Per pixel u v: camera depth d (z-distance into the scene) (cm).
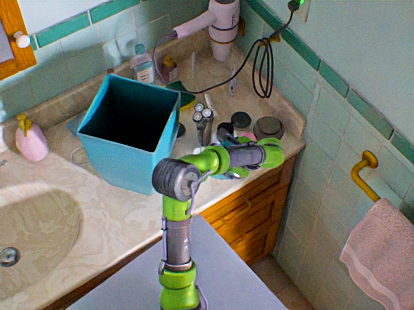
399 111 143.8
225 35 177.3
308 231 215.3
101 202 174.0
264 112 192.7
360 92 152.7
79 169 179.6
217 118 190.9
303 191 203.4
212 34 178.8
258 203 199.9
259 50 182.5
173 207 123.3
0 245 180.9
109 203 173.9
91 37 172.6
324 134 174.9
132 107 170.8
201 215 179.5
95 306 157.9
